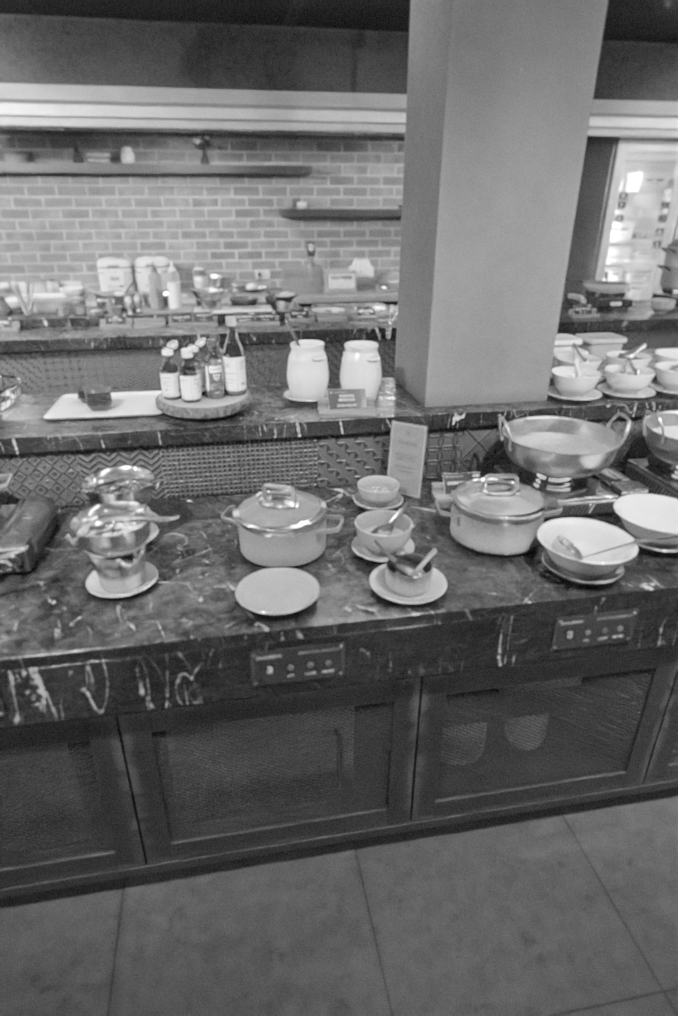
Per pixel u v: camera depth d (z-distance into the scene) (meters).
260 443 1.807
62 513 1.749
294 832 1.588
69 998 1.366
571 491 1.712
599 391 2.064
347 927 1.500
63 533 1.643
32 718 1.262
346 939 1.476
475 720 1.624
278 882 1.599
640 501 1.643
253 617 1.310
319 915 1.525
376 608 1.339
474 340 1.847
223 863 1.645
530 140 1.637
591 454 1.599
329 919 1.517
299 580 1.408
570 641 1.425
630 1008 1.349
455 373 1.882
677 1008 1.349
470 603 1.356
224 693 1.320
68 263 5.072
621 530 1.468
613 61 4.107
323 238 5.326
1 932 1.490
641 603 1.418
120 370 3.275
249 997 1.368
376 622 1.309
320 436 1.830
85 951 1.452
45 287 4.691
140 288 4.854
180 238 5.135
